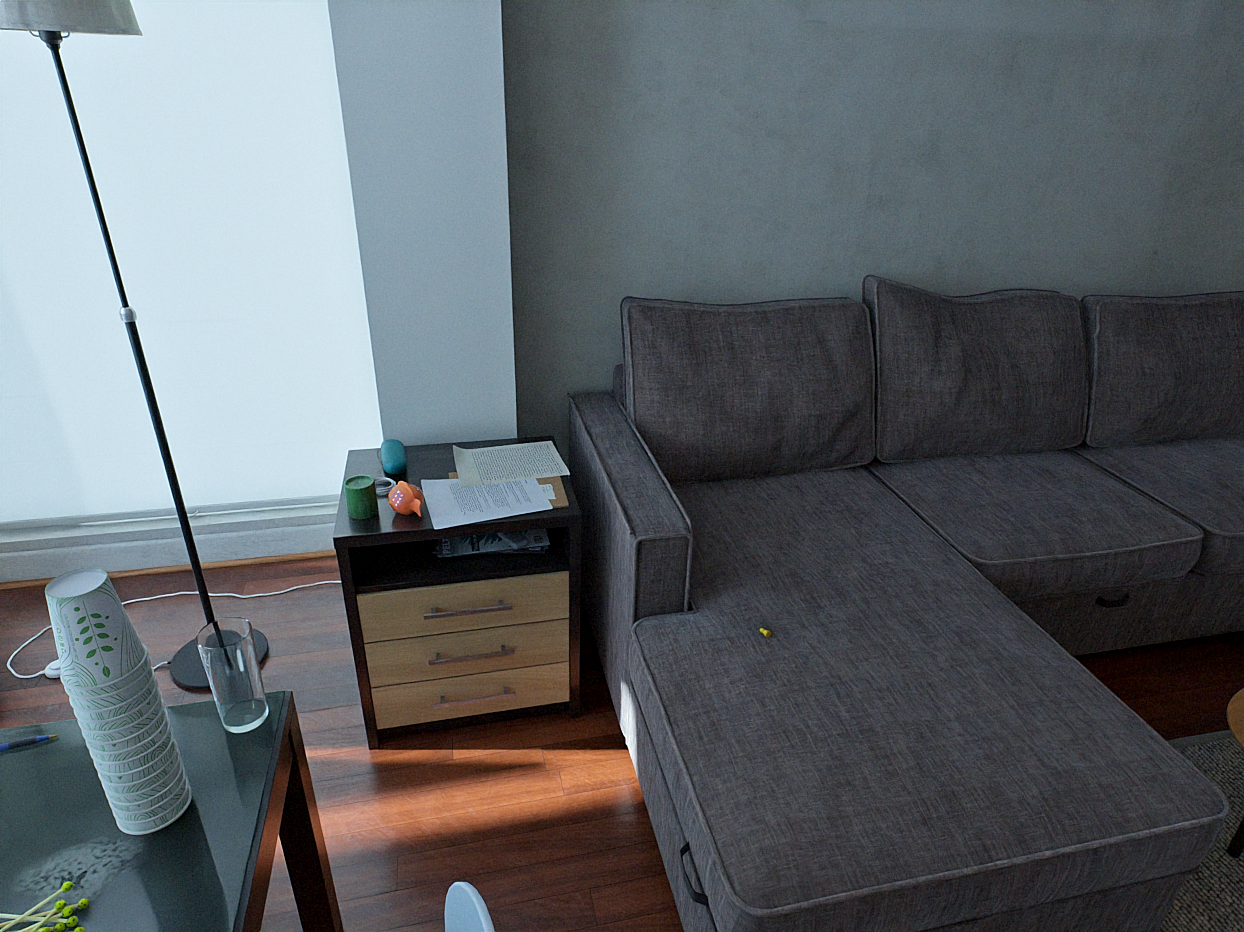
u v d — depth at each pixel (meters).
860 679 1.566
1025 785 1.360
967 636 1.695
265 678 2.229
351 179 1.822
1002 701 1.527
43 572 2.586
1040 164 2.480
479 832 1.803
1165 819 1.337
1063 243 2.632
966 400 2.385
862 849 1.248
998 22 2.248
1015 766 1.394
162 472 2.605
